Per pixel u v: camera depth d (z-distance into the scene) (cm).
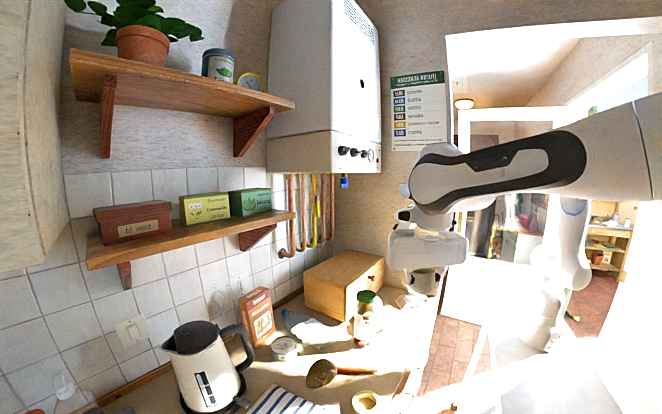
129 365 39.1
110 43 28.3
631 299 52.1
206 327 43.3
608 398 33.4
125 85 28.9
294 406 42.9
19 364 20.8
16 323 21.5
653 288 43.4
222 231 44.0
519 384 47.0
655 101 10.0
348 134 71.5
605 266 210.1
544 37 60.4
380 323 72.5
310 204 103.2
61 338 27.6
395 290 102.4
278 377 52.3
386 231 104.9
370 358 60.4
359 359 60.2
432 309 84.3
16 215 11.2
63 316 28.5
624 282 57.6
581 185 15.7
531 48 109.2
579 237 51.2
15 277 22.2
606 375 53.5
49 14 15.0
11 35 8.9
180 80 32.4
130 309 41.3
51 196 19.5
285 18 65.6
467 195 26.4
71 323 29.7
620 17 39.0
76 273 31.5
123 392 36.1
